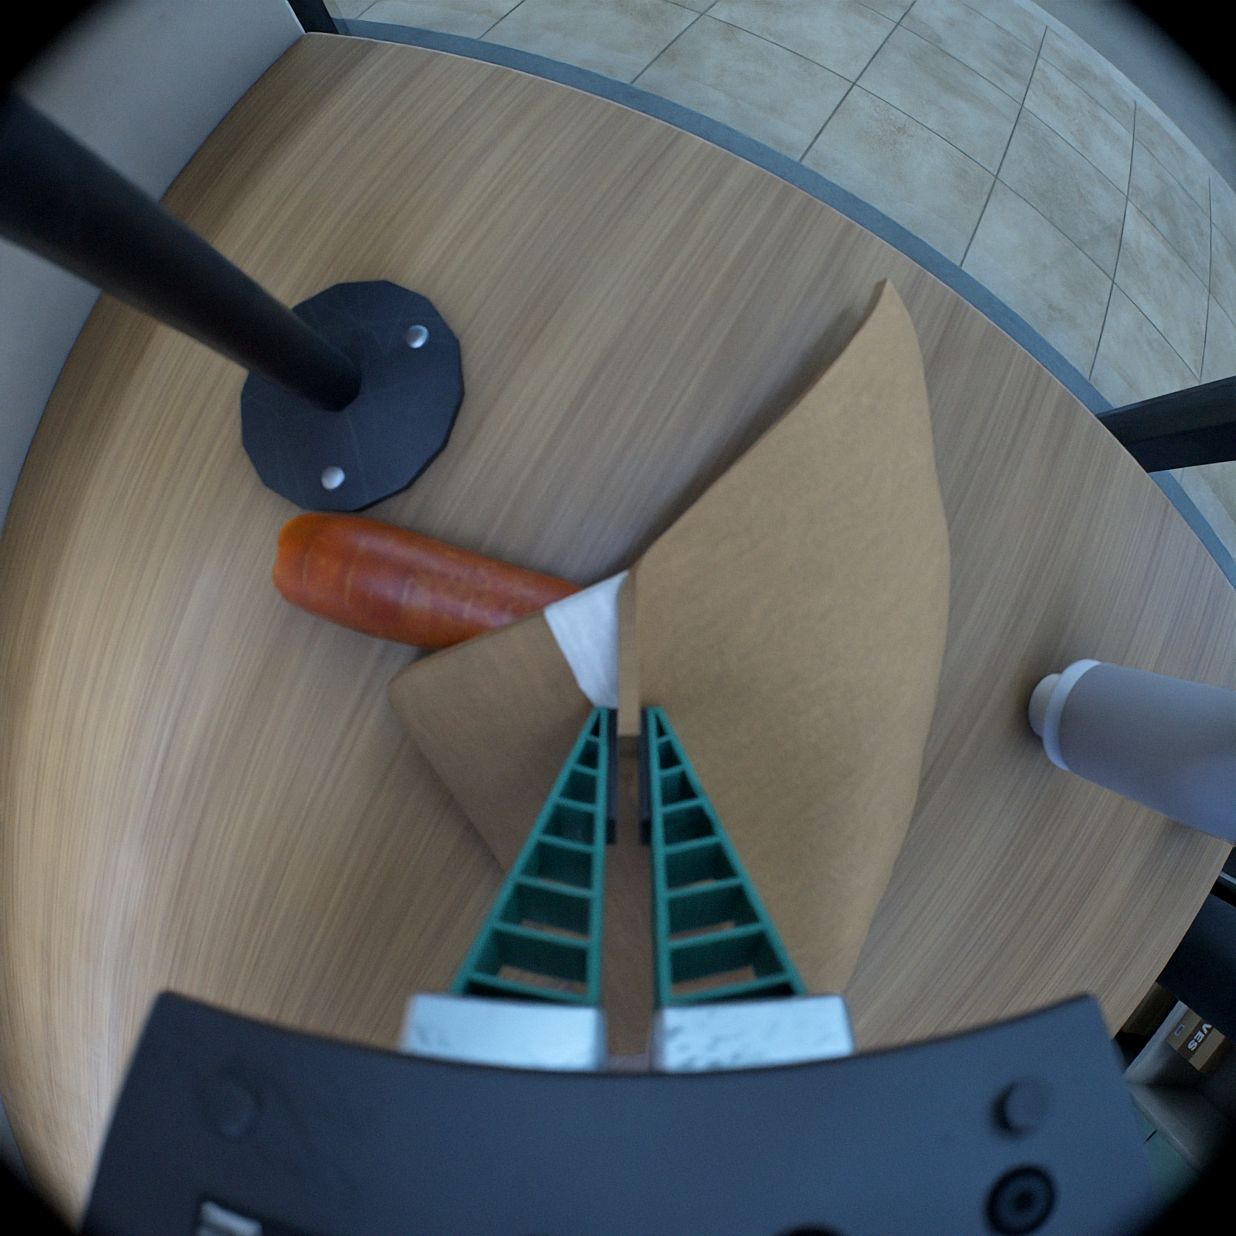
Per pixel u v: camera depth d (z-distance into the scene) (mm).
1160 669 172
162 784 169
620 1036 172
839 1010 69
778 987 77
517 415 162
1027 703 172
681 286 160
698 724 138
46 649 164
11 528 160
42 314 132
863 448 120
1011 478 166
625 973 171
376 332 152
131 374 157
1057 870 177
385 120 152
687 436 163
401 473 157
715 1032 68
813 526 121
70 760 168
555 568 166
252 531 163
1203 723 93
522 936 85
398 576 139
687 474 164
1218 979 450
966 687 171
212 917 173
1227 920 503
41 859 171
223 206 153
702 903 94
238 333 93
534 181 156
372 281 153
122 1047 180
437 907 173
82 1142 190
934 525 132
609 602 138
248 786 169
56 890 172
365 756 169
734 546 124
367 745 169
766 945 84
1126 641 171
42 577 162
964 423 164
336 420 152
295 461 155
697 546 126
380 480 157
